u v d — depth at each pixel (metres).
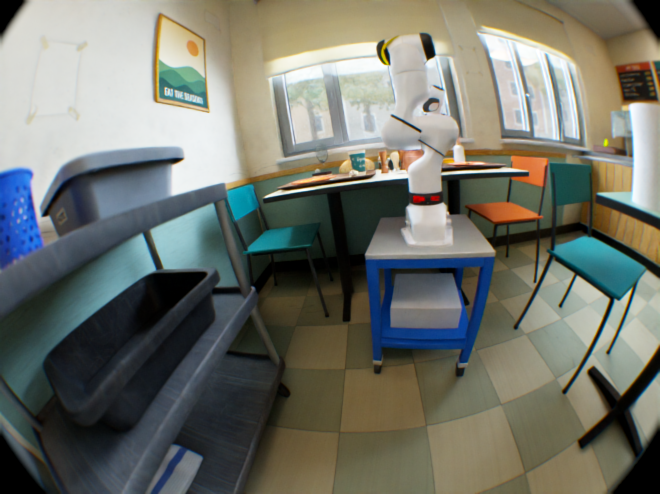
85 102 0.321
